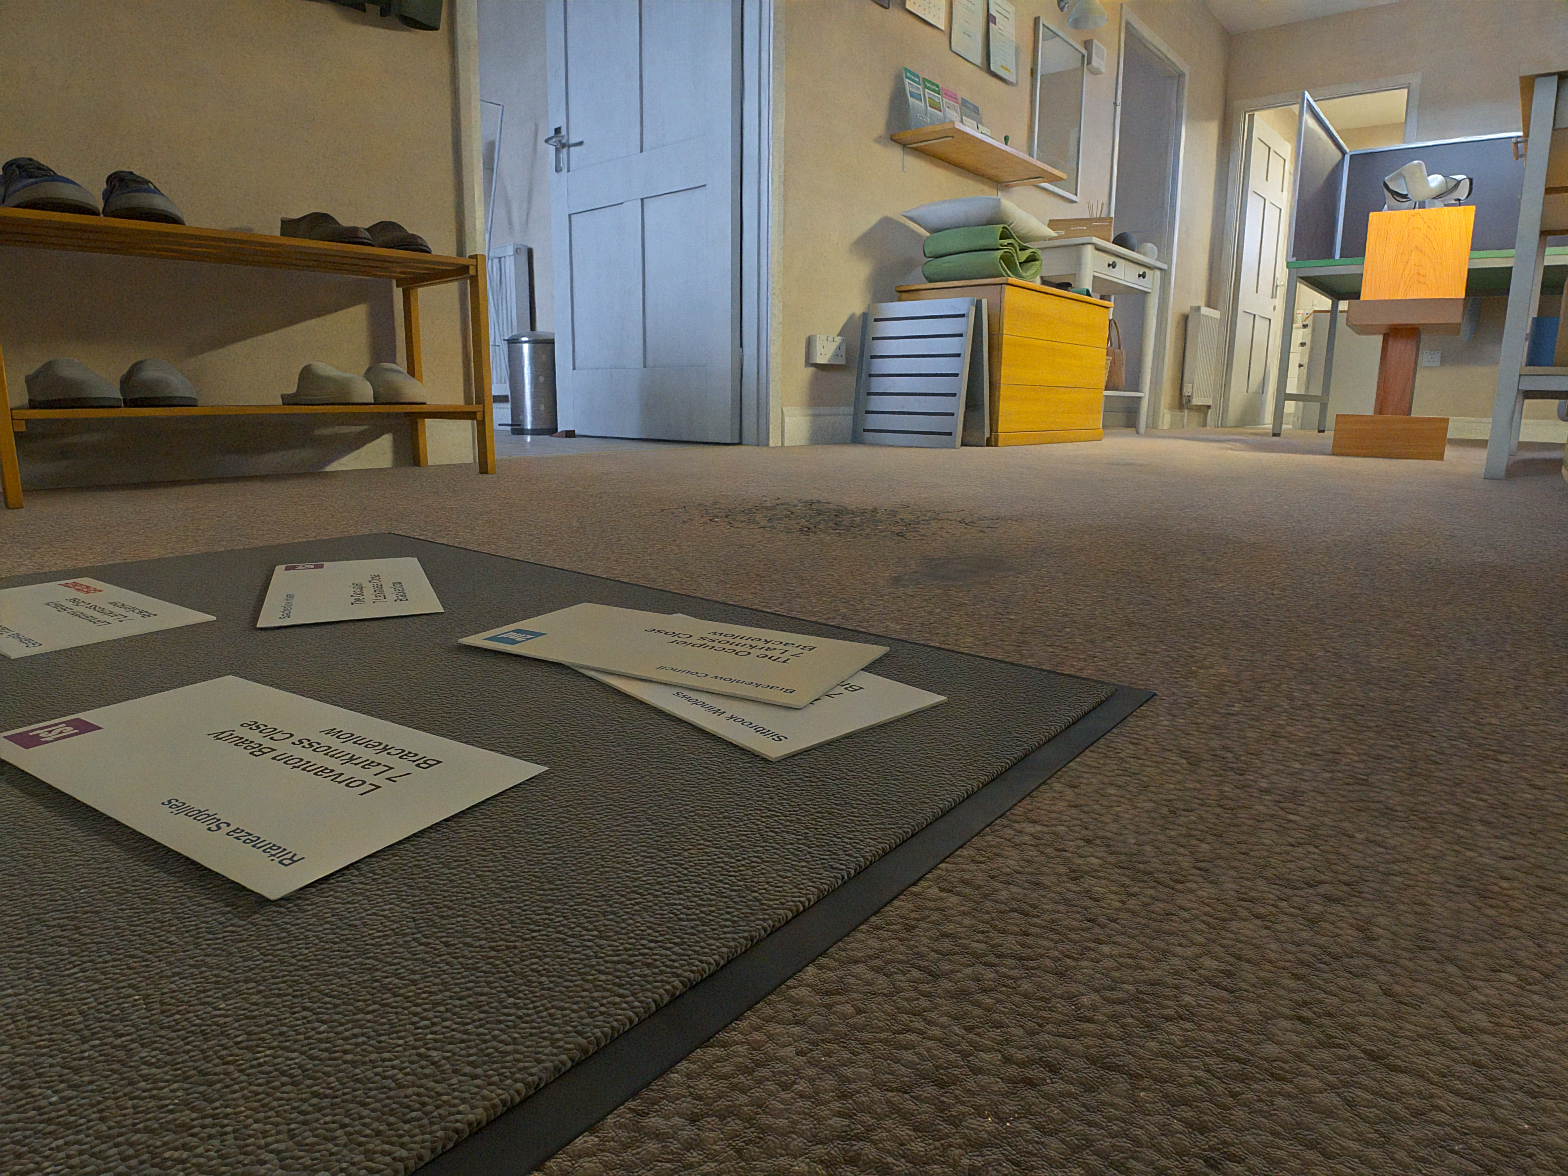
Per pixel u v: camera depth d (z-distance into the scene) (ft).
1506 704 1.427
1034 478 5.601
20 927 0.747
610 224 9.740
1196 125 16.881
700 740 1.216
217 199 4.988
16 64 4.197
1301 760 1.199
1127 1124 0.584
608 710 1.327
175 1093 0.573
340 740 1.161
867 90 9.254
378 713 1.297
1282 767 1.176
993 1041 0.665
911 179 10.068
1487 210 15.054
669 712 1.315
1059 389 10.343
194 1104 0.564
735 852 0.916
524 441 9.469
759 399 8.818
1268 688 1.507
